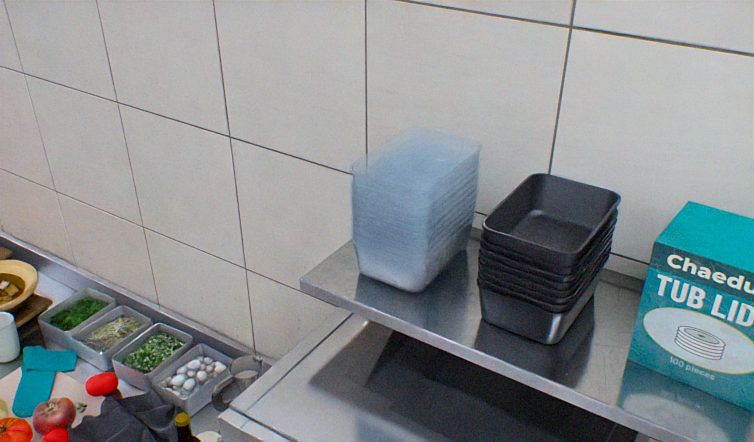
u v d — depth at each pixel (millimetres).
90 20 1438
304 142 1265
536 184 982
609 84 924
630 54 893
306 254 1397
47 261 1954
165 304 1772
